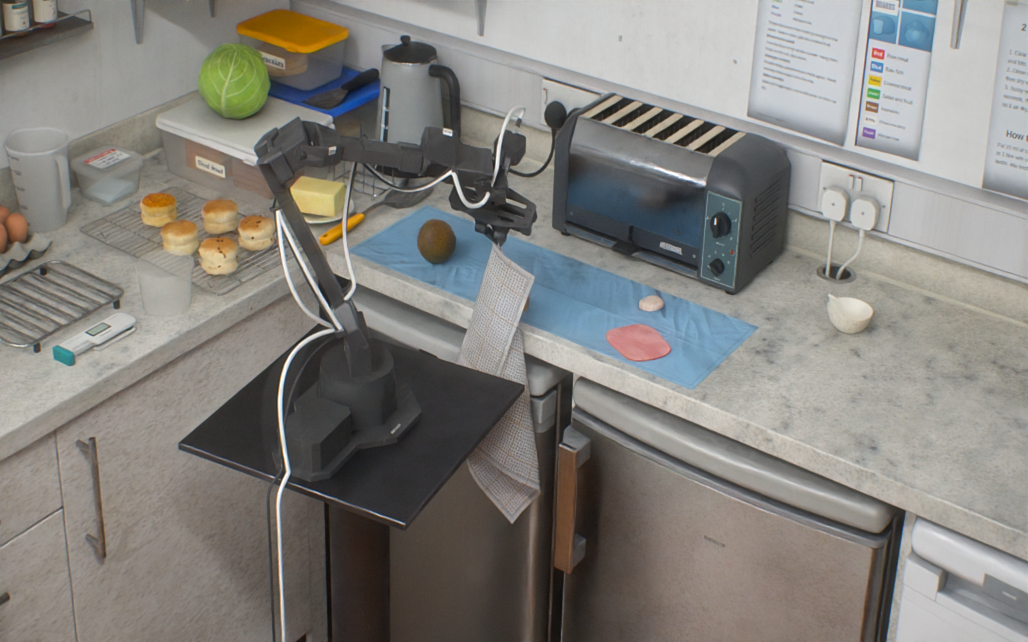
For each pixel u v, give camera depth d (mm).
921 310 2742
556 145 2881
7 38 2780
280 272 2782
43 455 2400
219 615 2883
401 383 2548
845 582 2383
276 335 2829
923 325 2693
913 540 2294
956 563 2246
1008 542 2188
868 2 2703
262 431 2425
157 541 2681
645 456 2533
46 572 2467
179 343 2579
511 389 2562
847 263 2819
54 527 2458
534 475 2678
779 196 2811
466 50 3224
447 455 2385
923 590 2303
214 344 2686
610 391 2575
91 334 2521
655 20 2980
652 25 2987
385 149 2311
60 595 2507
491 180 2380
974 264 2679
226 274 2735
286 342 2859
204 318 2624
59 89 2983
